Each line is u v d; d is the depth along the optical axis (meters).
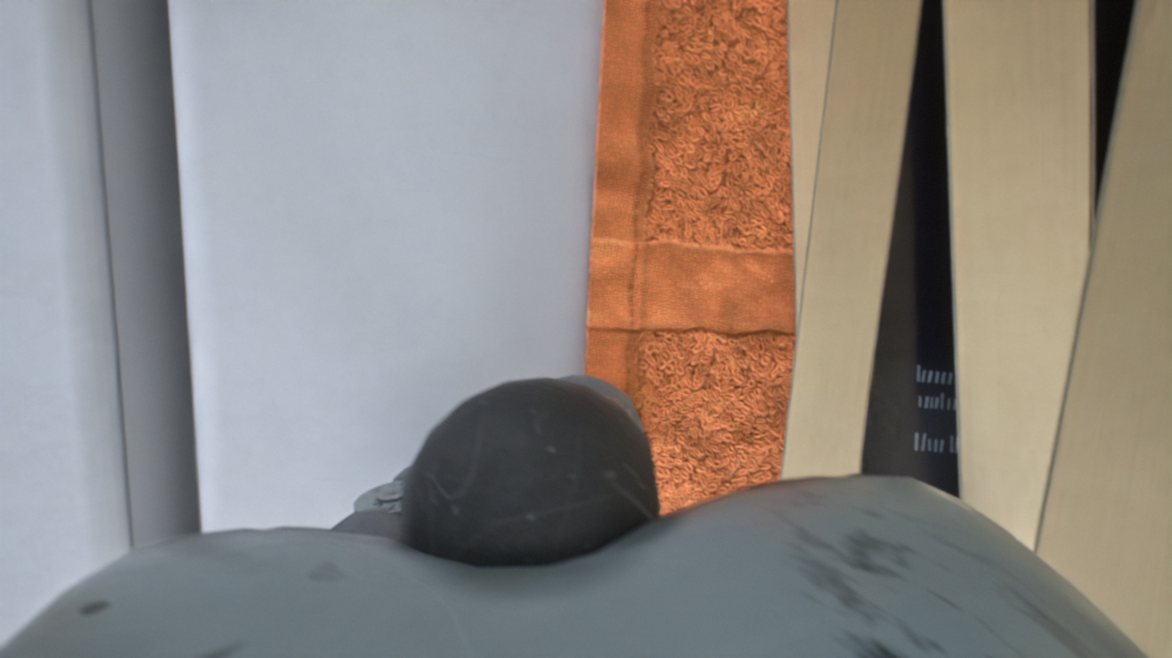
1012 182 0.089
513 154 0.136
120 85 0.131
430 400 0.139
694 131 0.137
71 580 0.132
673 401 0.144
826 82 0.118
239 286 0.130
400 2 0.129
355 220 0.132
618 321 0.140
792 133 0.140
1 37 0.119
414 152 0.133
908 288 0.103
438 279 0.136
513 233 0.138
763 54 0.138
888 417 0.105
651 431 0.144
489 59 0.133
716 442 0.147
